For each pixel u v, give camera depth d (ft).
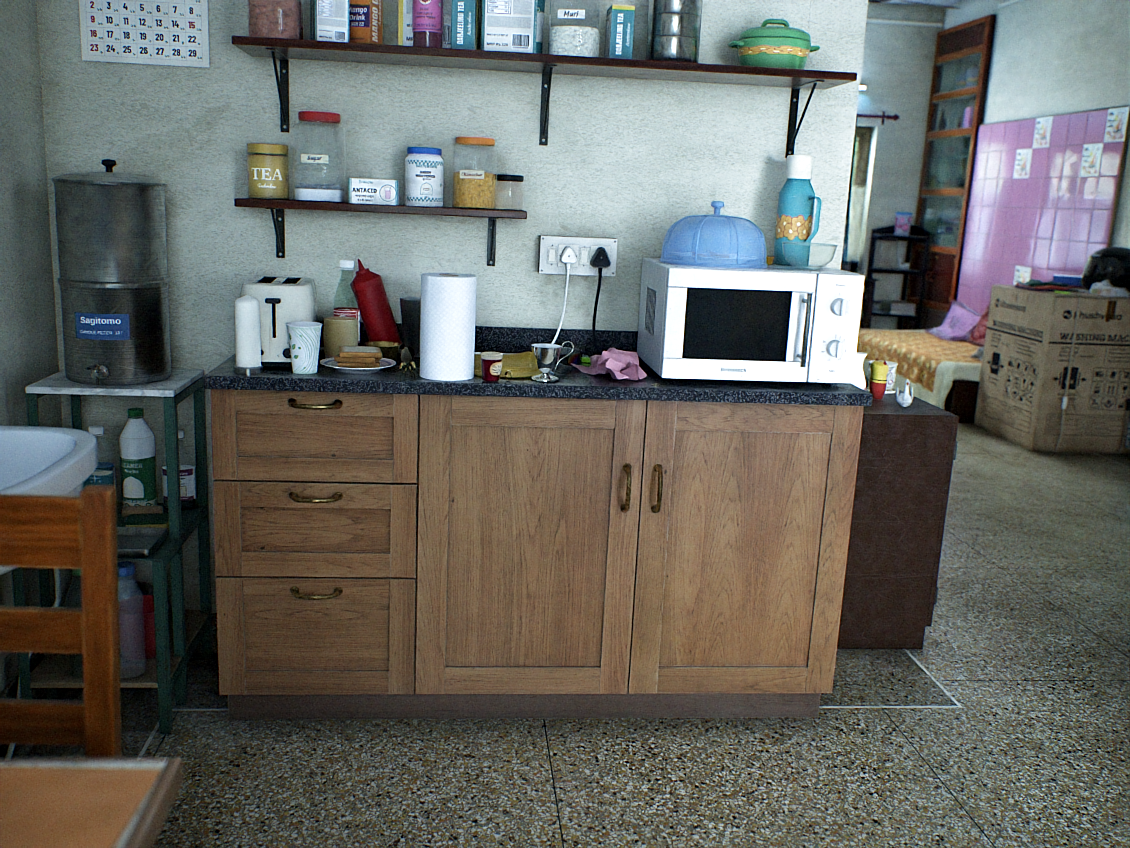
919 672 9.550
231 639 7.820
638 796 7.356
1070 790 7.689
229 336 8.714
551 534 7.896
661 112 8.632
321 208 8.045
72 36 8.090
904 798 7.484
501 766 7.661
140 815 2.818
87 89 8.185
